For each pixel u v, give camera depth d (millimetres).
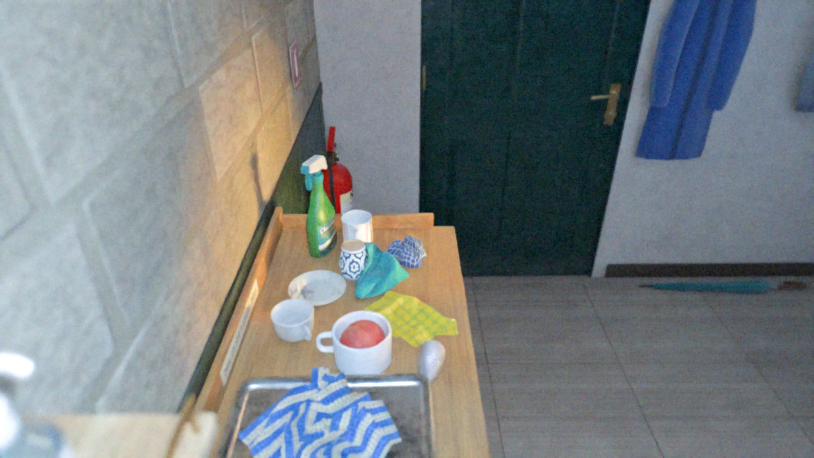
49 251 582
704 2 2210
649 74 2456
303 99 2062
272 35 1580
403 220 1562
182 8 936
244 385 1025
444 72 2451
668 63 2325
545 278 3044
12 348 526
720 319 2742
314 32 2330
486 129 2594
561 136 2616
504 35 2369
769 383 2381
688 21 2236
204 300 1031
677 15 2223
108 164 701
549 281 3020
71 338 619
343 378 1004
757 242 2932
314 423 932
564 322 2731
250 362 1131
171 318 882
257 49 1412
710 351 2551
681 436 2153
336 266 1421
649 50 2400
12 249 529
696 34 2275
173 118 899
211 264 1073
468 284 3005
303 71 2071
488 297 2905
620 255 2975
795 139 2621
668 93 2398
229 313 1144
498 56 2416
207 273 1049
